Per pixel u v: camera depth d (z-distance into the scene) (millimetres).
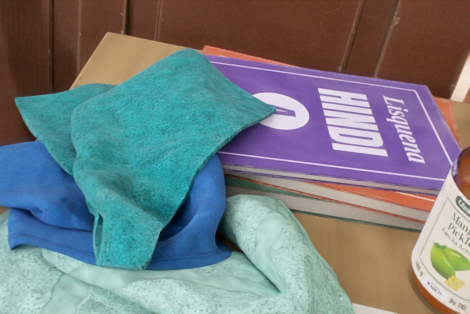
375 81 591
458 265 381
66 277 356
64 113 518
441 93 777
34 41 819
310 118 517
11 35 818
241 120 461
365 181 460
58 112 518
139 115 467
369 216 473
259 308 310
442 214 389
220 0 755
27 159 442
